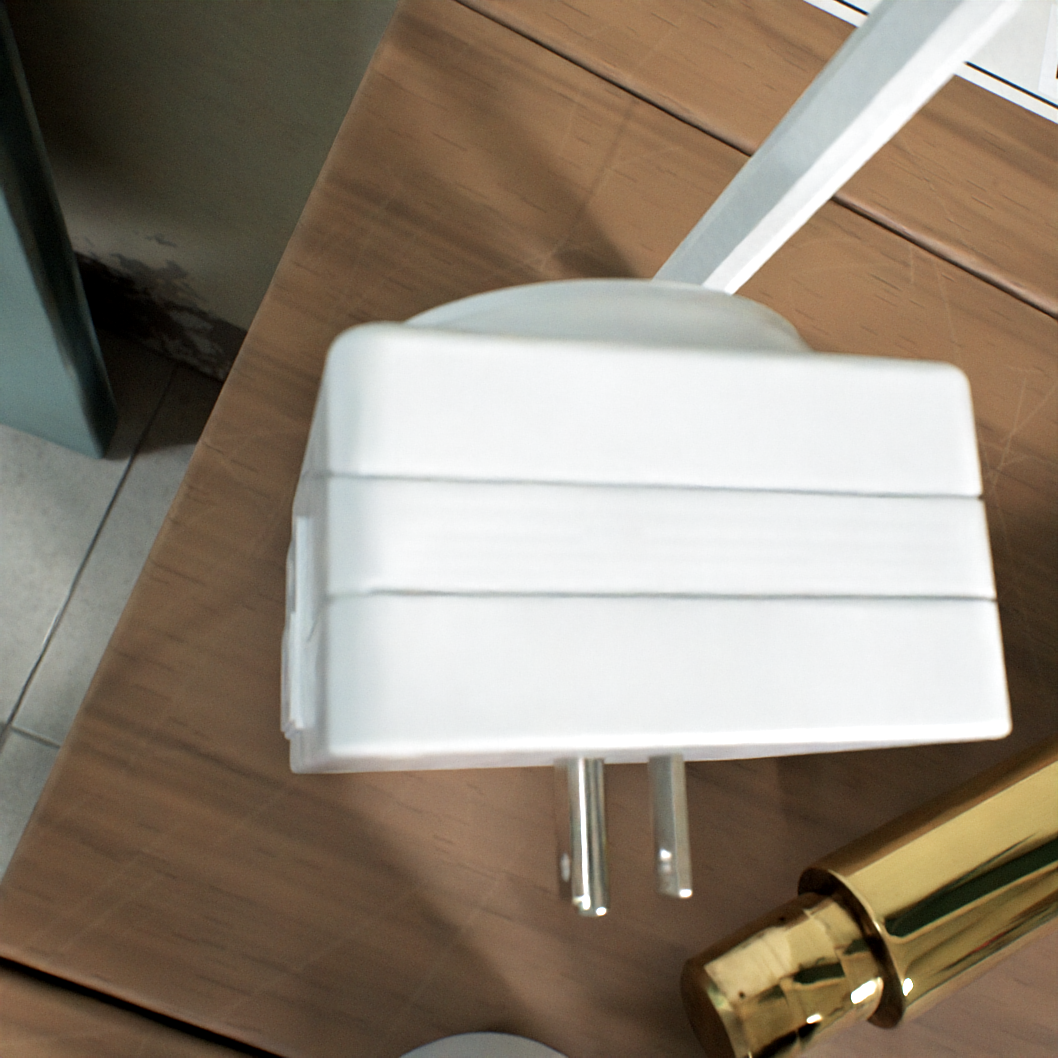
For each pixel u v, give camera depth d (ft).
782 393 0.388
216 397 3.173
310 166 2.000
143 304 2.874
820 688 0.368
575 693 0.346
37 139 1.740
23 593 2.934
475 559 0.347
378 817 0.560
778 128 0.468
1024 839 0.560
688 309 0.400
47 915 0.513
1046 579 0.693
